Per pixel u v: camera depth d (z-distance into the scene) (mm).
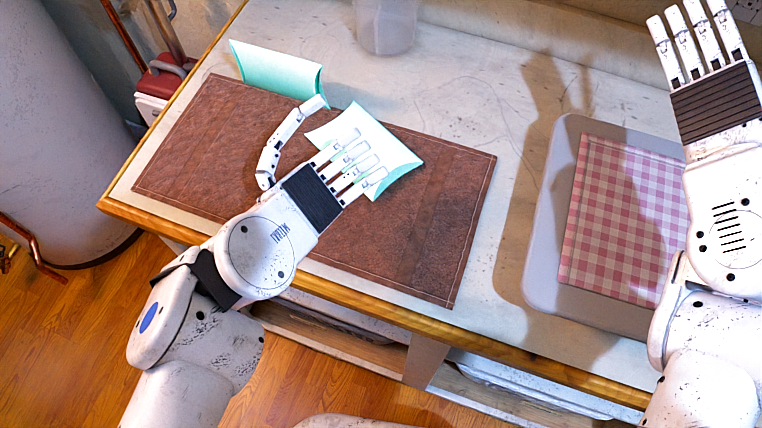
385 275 658
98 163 1380
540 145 756
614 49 778
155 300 418
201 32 1181
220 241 423
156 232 722
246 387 1451
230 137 766
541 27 798
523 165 739
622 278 563
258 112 787
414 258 668
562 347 613
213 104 798
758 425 557
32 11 1069
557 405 1071
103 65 1508
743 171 345
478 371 1107
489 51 849
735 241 338
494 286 652
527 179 728
